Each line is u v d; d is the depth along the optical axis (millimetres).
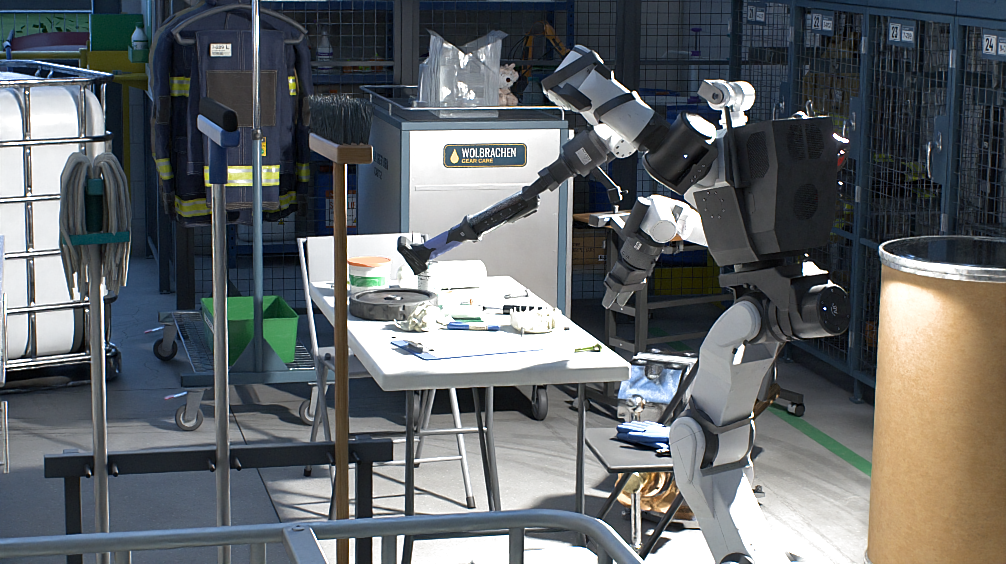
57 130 7401
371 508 3721
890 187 7683
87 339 7577
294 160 7634
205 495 6170
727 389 4521
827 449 6825
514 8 10346
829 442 6917
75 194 3387
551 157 6936
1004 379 5197
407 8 8446
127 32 10015
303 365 7081
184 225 7561
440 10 10710
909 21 6900
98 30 9974
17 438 6810
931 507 5312
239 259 10497
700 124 4294
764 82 9868
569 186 6969
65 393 7470
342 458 3638
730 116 4315
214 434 6907
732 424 4564
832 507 6138
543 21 8994
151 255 10494
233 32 7241
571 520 2196
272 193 7336
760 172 4309
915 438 5319
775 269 4351
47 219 7433
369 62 8458
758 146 4305
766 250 4345
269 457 3630
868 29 7236
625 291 4737
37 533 5758
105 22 9977
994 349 5184
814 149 4345
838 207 8346
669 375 5578
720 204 4383
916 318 5274
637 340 6990
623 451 5065
